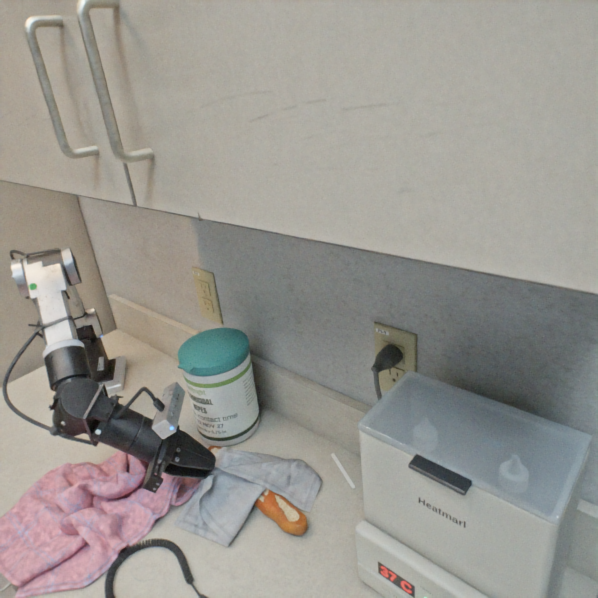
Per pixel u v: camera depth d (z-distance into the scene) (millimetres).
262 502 720
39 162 537
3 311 1150
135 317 1222
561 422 558
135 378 1101
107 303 1353
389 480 527
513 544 441
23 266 761
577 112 177
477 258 226
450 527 489
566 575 597
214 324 1009
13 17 446
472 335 594
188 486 786
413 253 249
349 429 801
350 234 273
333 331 765
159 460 680
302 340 828
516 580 456
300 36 244
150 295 1162
